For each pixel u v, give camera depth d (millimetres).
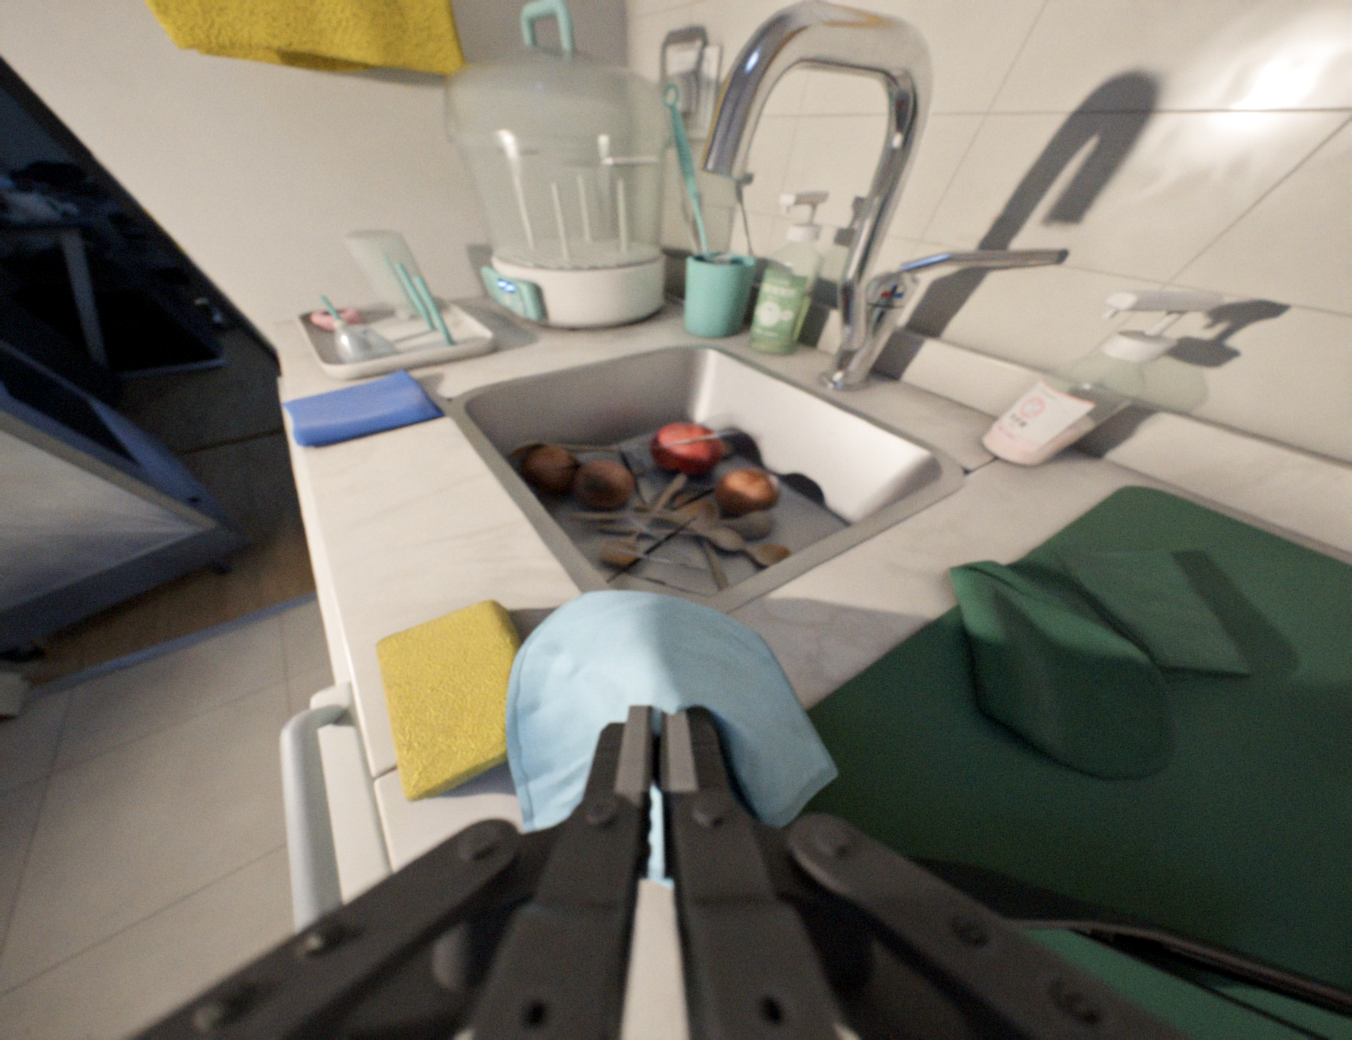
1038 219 317
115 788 774
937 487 318
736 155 197
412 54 399
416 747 158
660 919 141
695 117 492
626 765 82
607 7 489
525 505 294
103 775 789
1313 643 221
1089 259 307
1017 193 319
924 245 385
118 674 933
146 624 1027
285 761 205
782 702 175
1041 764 176
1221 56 227
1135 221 281
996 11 280
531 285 490
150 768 799
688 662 134
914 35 195
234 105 415
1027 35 275
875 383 453
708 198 551
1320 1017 126
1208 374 292
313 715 228
